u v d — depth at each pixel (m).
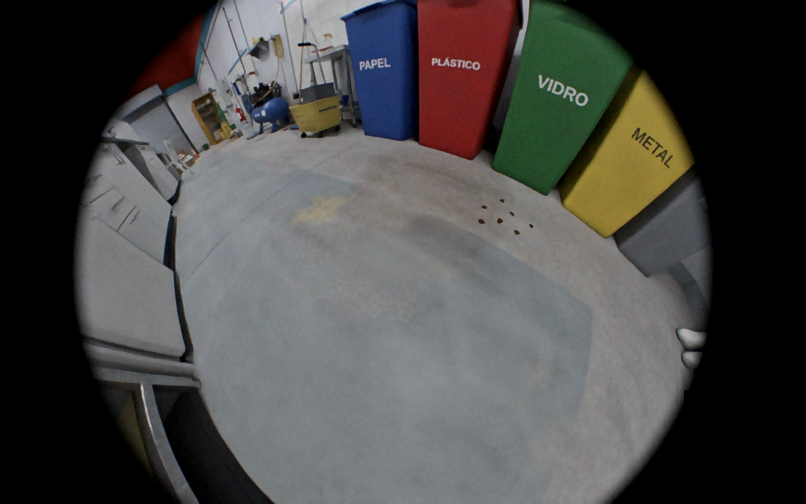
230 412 0.253
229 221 0.658
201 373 0.292
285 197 0.707
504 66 0.405
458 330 0.389
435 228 0.562
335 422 0.280
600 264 0.471
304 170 0.848
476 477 0.192
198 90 2.191
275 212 0.650
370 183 0.716
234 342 0.361
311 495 0.168
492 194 0.680
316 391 0.316
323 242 0.542
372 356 0.364
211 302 0.424
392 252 0.513
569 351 0.321
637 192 0.289
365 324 0.404
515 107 0.475
